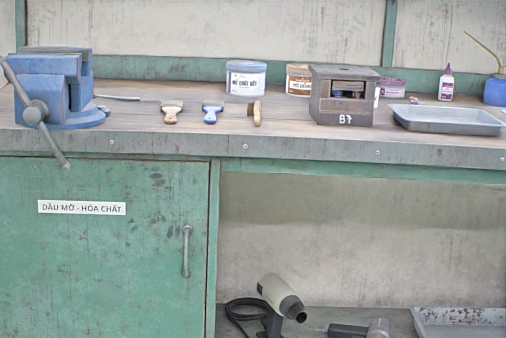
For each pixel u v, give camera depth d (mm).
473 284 2584
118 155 1697
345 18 2223
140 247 1780
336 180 2436
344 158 1675
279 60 2267
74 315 1842
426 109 1924
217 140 1654
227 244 2509
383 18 2225
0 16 2215
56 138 1643
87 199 1733
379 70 2275
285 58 2265
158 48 2245
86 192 1727
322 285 2571
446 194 2461
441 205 2475
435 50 2262
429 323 2451
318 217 2481
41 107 1449
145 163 1705
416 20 2228
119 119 1745
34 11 2191
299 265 2542
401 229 2503
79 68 1494
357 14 2219
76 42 2230
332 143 1662
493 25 2235
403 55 2267
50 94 1468
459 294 2597
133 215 1750
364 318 2480
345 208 2472
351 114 1776
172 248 1783
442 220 2494
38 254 1781
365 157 1675
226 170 1726
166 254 1788
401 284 2577
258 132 1678
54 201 1732
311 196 2454
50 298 1824
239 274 2550
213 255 1791
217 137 1652
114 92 2058
